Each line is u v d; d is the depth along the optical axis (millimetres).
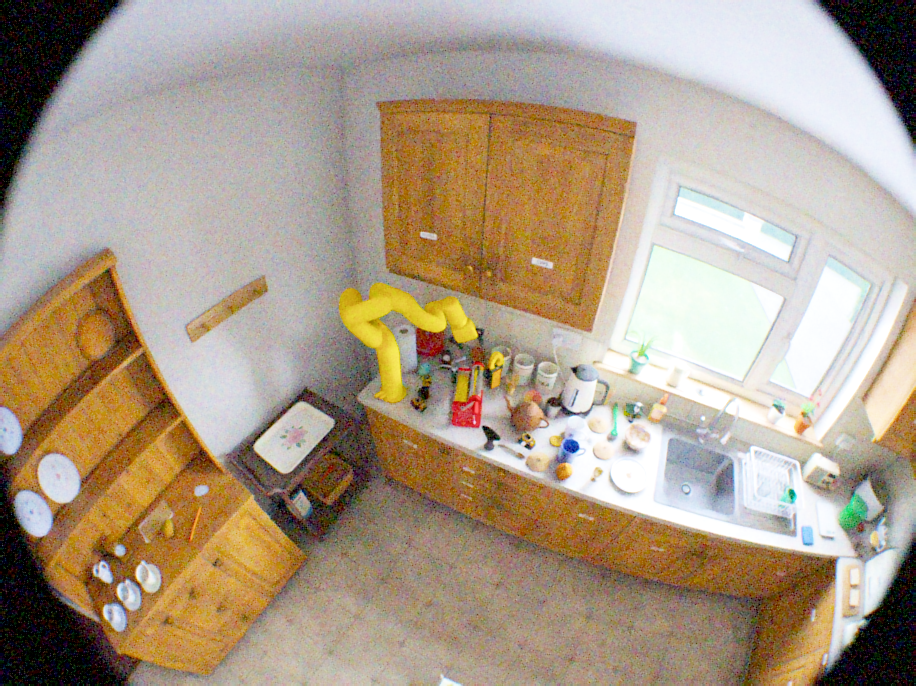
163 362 1080
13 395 336
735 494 1216
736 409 1194
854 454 1046
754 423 1366
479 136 1056
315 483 2061
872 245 657
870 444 949
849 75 142
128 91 431
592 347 1667
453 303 1450
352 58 1152
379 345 1515
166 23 215
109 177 610
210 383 1354
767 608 1139
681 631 1332
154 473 1047
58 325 544
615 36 598
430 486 1960
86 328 668
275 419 1736
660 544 1345
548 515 1583
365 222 1900
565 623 1513
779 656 712
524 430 1513
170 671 758
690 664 1119
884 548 565
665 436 1526
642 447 1419
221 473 1254
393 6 509
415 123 1120
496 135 1030
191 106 795
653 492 1286
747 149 856
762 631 1028
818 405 1168
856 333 957
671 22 377
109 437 810
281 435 1668
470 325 1561
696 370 1586
